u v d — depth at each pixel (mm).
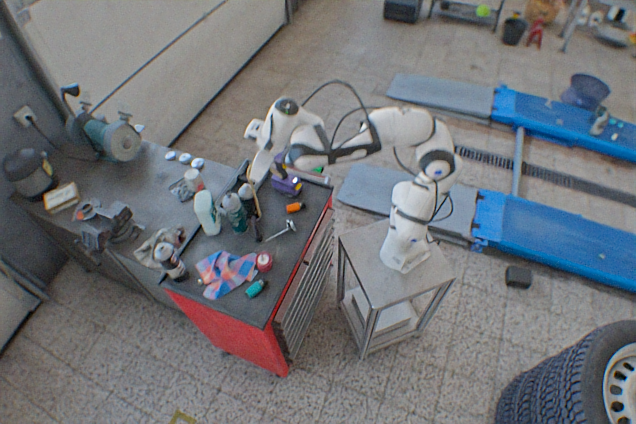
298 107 1029
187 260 1459
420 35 4408
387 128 1018
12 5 1607
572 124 3195
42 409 1964
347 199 2844
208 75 3455
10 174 1653
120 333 2264
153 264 1582
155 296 2163
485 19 4427
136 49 2554
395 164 3103
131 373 2114
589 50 4264
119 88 2524
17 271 2190
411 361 2141
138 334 2262
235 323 1401
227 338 1716
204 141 3325
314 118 1076
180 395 2043
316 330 2267
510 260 2529
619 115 3489
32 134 2057
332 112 3535
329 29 4524
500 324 2257
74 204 1811
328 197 1632
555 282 2414
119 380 2087
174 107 3146
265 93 3741
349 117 3485
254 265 1435
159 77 2865
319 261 1723
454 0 5041
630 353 1332
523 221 2564
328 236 1795
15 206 2076
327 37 4402
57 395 2020
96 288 2456
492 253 2567
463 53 4154
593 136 3099
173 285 1393
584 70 3979
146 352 2193
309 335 2249
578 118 3248
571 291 2369
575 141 3133
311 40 4366
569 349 1451
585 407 1185
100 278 2503
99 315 2337
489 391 2020
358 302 2110
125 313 2347
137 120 2787
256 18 3919
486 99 3473
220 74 3631
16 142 1972
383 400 2016
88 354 2178
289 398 2033
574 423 1203
